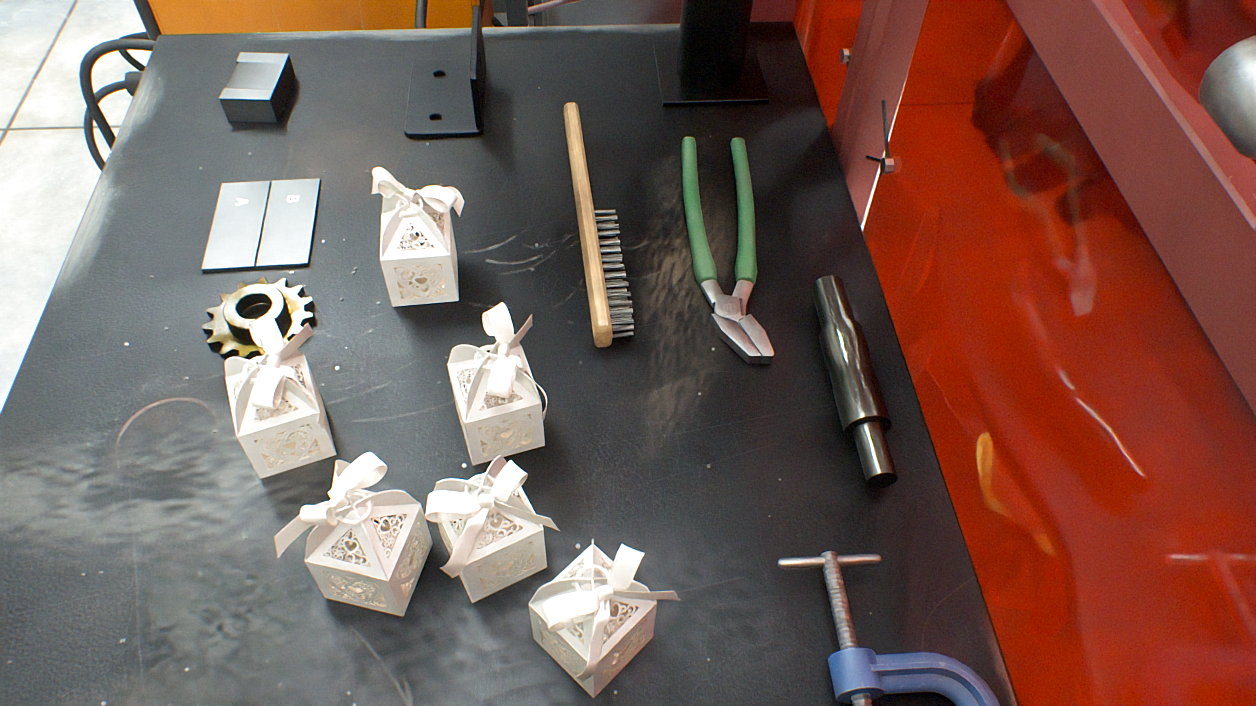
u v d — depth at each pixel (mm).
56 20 2410
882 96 771
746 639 545
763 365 673
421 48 910
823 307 679
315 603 553
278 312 669
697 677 531
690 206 757
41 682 521
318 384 654
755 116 854
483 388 575
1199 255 376
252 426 568
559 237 750
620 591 475
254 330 566
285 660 532
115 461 611
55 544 573
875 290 721
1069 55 465
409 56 901
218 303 699
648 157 815
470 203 773
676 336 688
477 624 547
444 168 800
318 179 782
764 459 623
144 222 751
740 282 708
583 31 934
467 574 526
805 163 814
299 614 549
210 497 596
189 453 616
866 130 798
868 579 570
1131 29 425
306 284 712
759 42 928
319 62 892
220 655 533
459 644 540
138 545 574
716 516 595
